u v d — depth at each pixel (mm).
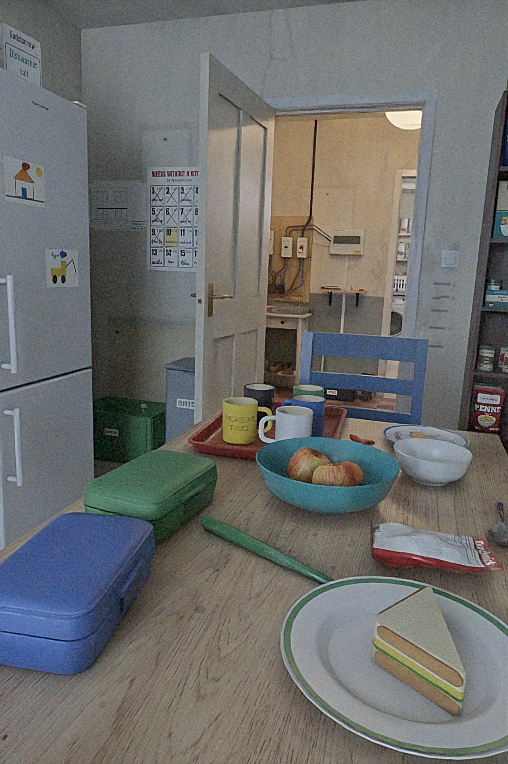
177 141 3140
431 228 2820
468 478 1088
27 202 1968
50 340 2166
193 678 529
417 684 513
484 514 924
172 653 562
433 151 2753
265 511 902
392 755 453
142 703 496
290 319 4956
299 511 907
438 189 2777
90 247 3430
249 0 2771
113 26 3132
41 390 2143
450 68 2666
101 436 3179
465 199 2748
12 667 534
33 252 2024
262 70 2931
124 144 3240
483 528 872
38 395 2128
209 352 2492
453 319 2866
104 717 479
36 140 1984
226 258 2590
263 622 617
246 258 2822
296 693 515
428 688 505
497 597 684
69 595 530
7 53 2083
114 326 3479
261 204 2938
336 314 5154
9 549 752
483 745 443
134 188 3269
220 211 2474
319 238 5076
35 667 527
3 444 1970
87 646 521
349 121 4818
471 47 2624
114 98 3208
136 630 595
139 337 3440
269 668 546
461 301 2839
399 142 4728
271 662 555
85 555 603
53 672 526
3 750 443
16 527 2079
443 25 2642
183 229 3220
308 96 2871
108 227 3366
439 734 455
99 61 3195
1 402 1940
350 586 662
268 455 1003
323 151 4928
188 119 3098
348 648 573
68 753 443
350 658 558
